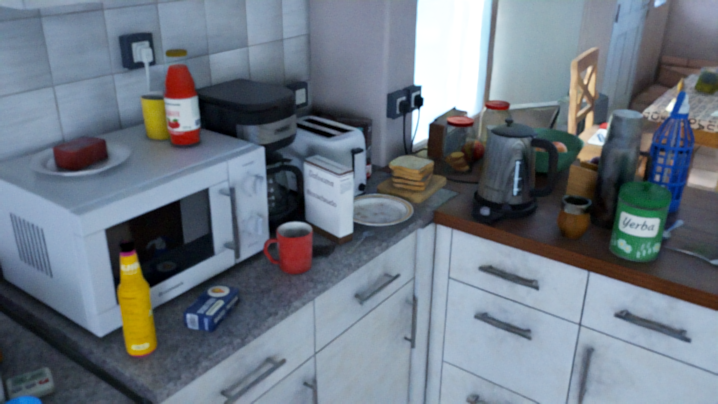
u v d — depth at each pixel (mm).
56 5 1088
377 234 1652
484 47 4364
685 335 1498
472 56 4254
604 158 1637
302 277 1456
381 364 1809
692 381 1523
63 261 1214
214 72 1813
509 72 4559
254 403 1374
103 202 1175
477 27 4208
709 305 1422
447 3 3823
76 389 1144
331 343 1565
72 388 1146
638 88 5859
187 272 1363
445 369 1983
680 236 1656
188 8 1689
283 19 1981
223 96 1567
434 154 2151
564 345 1700
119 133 1529
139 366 1170
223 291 1332
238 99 1543
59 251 1210
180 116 1405
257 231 1477
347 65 2047
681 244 1616
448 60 4006
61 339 1275
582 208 1589
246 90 1621
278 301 1366
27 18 1371
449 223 1771
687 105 1696
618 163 1613
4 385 1153
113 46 1544
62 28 1434
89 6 1472
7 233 1327
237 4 1819
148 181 1264
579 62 3605
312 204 1631
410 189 1873
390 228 1684
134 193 1213
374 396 1823
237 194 1426
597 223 1696
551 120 4590
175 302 1360
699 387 1518
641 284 1499
